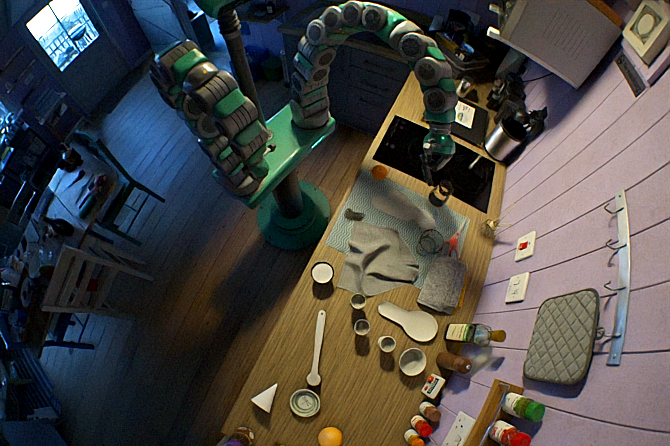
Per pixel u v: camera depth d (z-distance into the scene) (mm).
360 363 767
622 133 318
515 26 472
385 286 845
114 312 1413
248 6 1574
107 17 1762
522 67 1003
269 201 1886
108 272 1295
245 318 1664
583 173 463
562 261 468
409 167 989
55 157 1999
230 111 499
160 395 1455
